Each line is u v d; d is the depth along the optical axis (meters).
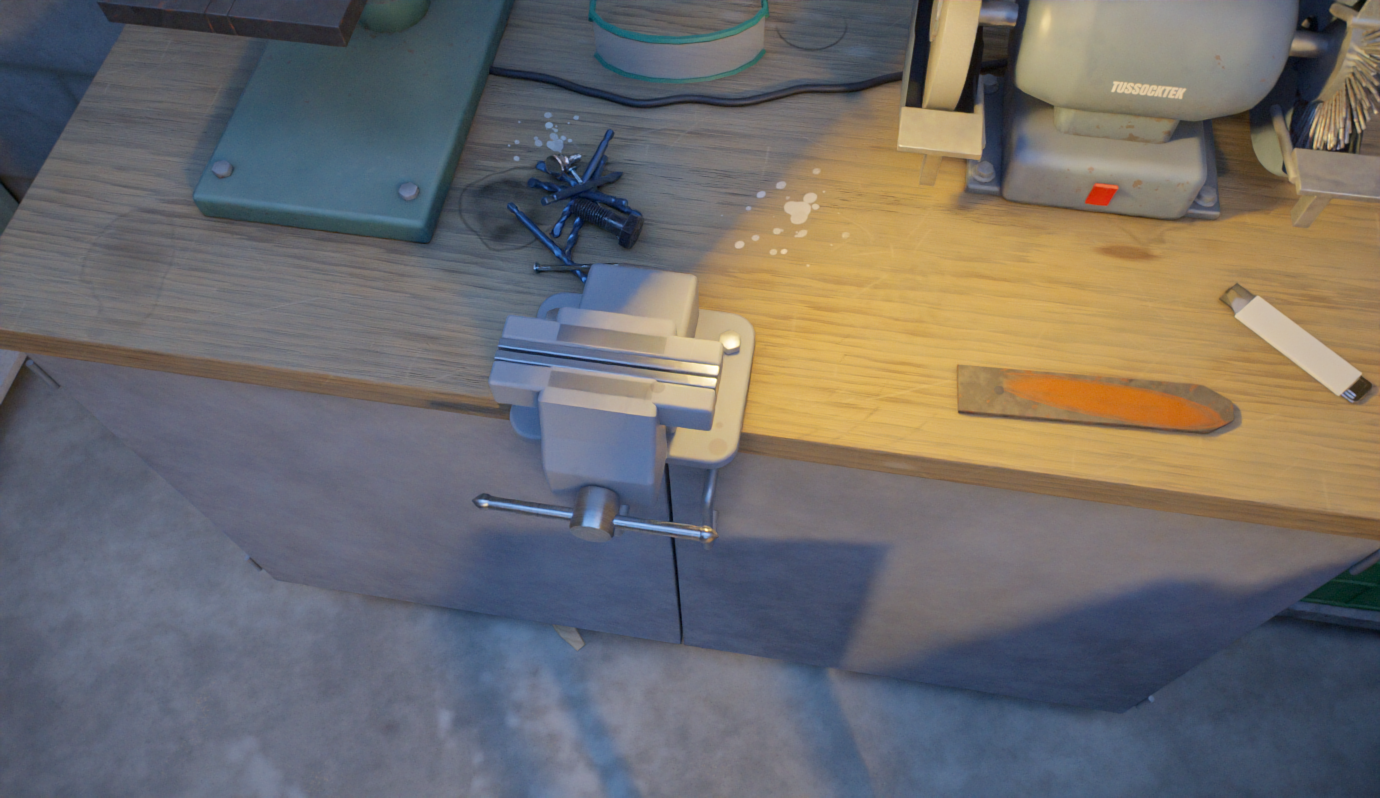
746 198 0.890
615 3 1.007
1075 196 0.855
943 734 1.449
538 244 0.872
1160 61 0.741
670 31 0.987
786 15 0.994
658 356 0.672
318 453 1.018
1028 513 0.875
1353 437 0.771
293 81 0.928
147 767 1.450
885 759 1.435
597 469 0.688
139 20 0.718
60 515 1.635
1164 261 0.850
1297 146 0.807
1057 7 0.743
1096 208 0.863
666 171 0.906
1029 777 1.420
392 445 0.971
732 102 0.934
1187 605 0.994
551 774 1.436
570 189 0.843
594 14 0.926
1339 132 0.773
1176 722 1.450
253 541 1.312
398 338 0.830
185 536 1.614
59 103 1.441
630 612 1.312
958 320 0.827
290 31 0.704
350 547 1.267
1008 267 0.851
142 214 0.895
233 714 1.482
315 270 0.863
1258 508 0.757
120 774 1.446
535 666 1.506
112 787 1.438
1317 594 1.358
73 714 1.487
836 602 1.151
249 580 1.578
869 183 0.895
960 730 1.451
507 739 1.459
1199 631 1.048
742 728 1.459
